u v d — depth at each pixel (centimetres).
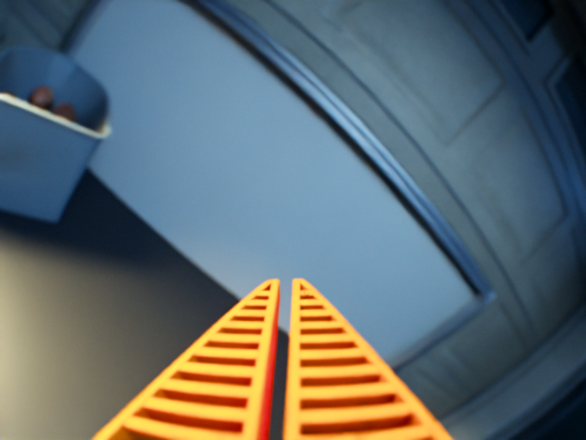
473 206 78.2
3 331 26.6
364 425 5.9
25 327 30.8
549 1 48.9
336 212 74.8
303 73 58.4
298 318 10.2
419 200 69.8
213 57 60.3
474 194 76.8
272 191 72.9
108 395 35.4
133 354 45.4
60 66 48.2
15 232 38.9
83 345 38.3
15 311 30.7
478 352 102.7
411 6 58.1
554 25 52.1
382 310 86.9
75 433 25.9
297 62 57.4
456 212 79.2
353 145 68.1
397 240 77.5
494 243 82.7
